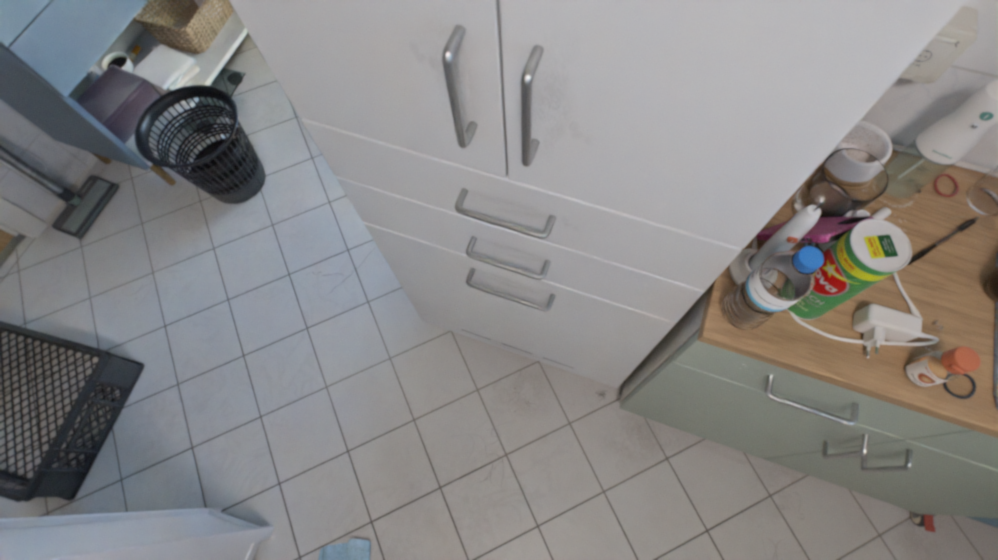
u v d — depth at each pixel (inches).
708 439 55.03
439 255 39.04
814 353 28.54
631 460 58.23
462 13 17.45
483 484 57.60
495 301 44.38
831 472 49.22
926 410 27.62
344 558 53.52
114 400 61.92
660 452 58.48
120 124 66.06
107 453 59.65
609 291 34.07
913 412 29.49
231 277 67.59
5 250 69.56
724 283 30.18
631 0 14.88
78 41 53.73
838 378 28.02
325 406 61.14
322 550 55.16
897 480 43.66
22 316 66.15
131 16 58.14
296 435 59.98
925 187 32.28
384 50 20.48
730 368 33.38
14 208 66.38
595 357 49.18
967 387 27.69
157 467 58.97
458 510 56.67
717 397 40.14
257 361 63.34
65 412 61.51
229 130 69.76
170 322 65.45
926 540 54.66
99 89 66.23
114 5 56.03
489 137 23.28
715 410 43.72
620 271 30.85
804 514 55.82
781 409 37.32
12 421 60.93
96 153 67.80
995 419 27.06
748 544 54.87
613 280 32.32
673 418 51.86
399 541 55.65
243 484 58.11
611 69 17.39
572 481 57.53
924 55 25.83
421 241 37.85
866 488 50.14
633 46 16.27
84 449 57.66
